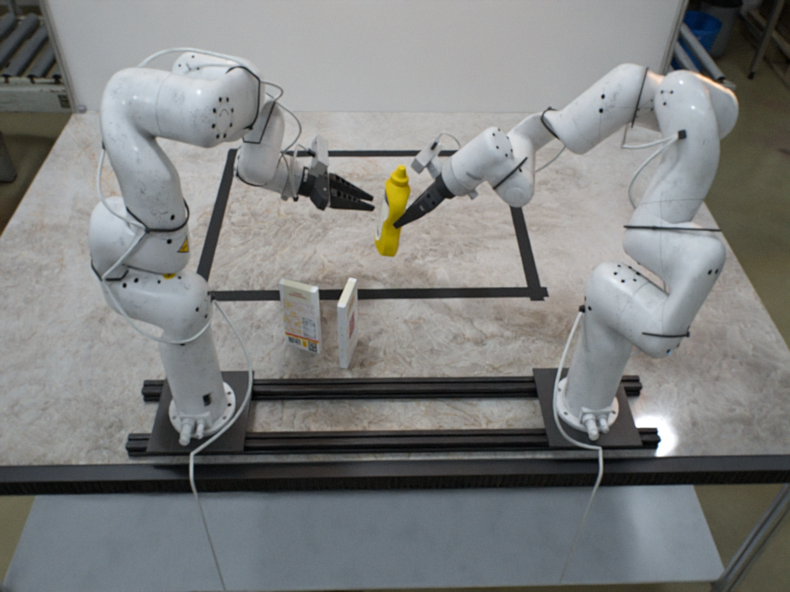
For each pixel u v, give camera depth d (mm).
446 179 1311
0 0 4372
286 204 1801
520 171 1259
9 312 1504
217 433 1251
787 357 1462
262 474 1239
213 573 1695
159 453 1249
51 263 1619
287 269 1623
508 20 1972
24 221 1727
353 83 2083
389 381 1353
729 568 1653
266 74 2056
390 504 1838
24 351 1427
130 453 1247
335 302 1548
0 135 3101
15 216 1740
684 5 1942
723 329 1516
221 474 1237
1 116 3627
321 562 1721
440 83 2092
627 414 1301
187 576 1689
